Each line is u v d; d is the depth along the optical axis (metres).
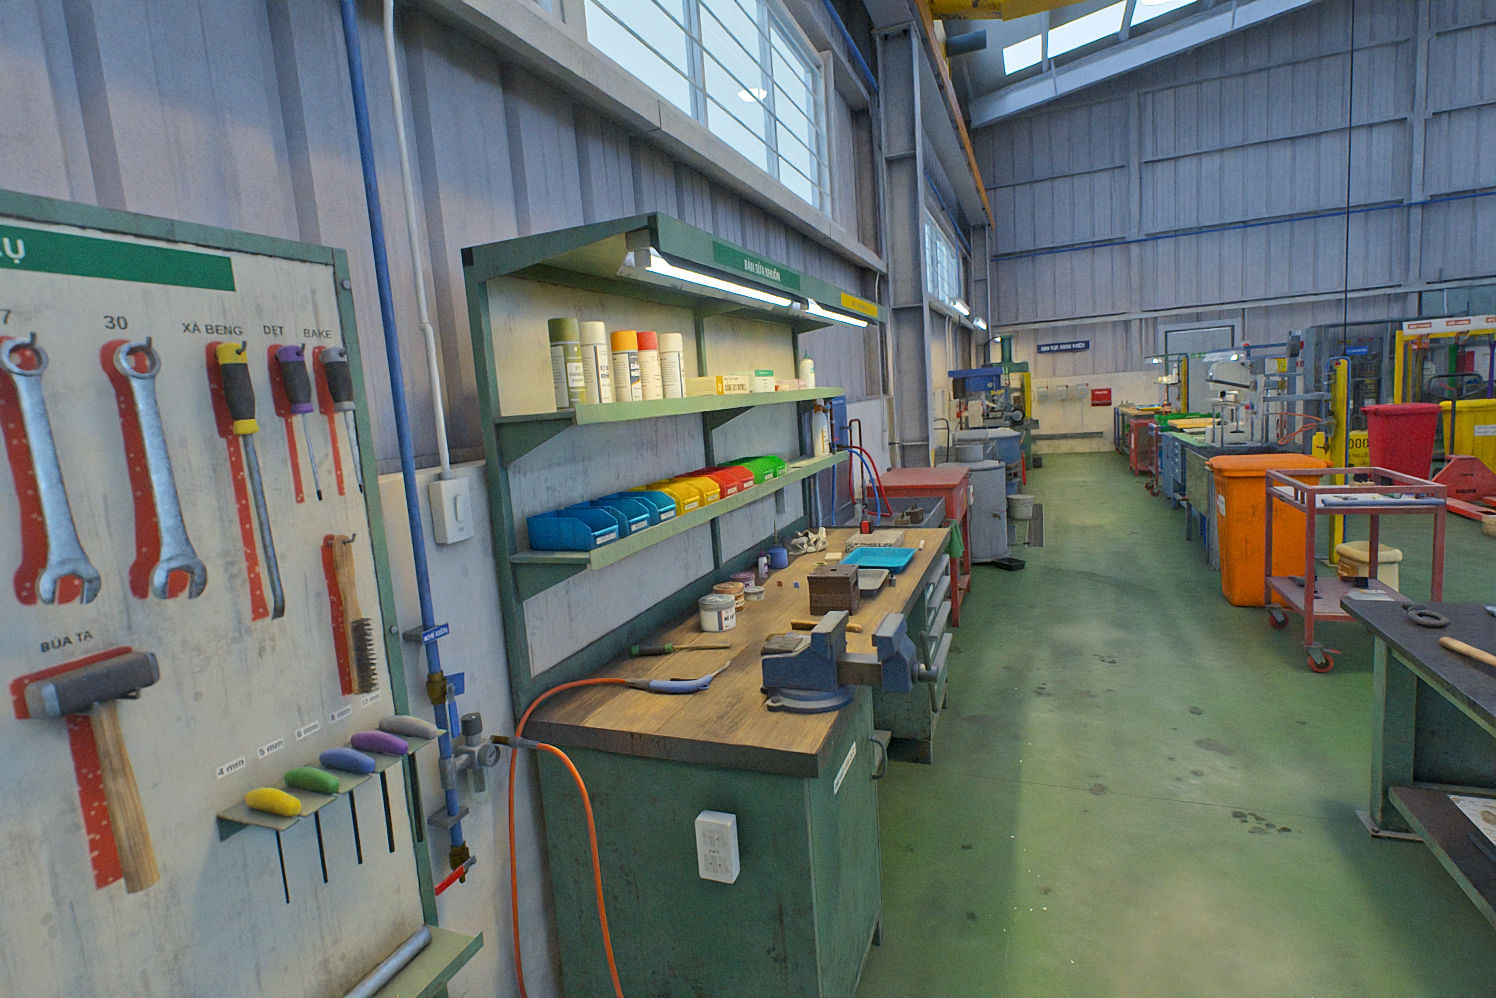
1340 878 2.151
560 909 1.708
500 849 1.613
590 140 2.299
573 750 1.626
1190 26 11.095
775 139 3.700
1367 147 11.811
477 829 1.550
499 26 1.605
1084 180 13.336
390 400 1.570
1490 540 5.631
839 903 1.630
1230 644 3.974
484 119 1.859
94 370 0.913
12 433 0.838
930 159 9.718
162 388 0.983
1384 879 2.133
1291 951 1.901
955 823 2.560
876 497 4.057
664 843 1.569
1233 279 12.705
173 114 1.190
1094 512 7.919
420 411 1.646
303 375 1.121
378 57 1.562
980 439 7.921
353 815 1.147
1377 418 7.801
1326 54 11.700
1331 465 4.258
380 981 1.208
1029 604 4.929
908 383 5.762
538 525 1.610
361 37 1.527
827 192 4.531
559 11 1.986
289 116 1.394
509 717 1.650
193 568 0.970
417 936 1.293
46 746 0.860
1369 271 11.999
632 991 1.661
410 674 1.396
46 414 0.839
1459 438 7.546
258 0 1.353
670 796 1.546
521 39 1.668
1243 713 3.193
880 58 5.445
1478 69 11.180
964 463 6.082
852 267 5.501
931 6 6.065
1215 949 1.927
